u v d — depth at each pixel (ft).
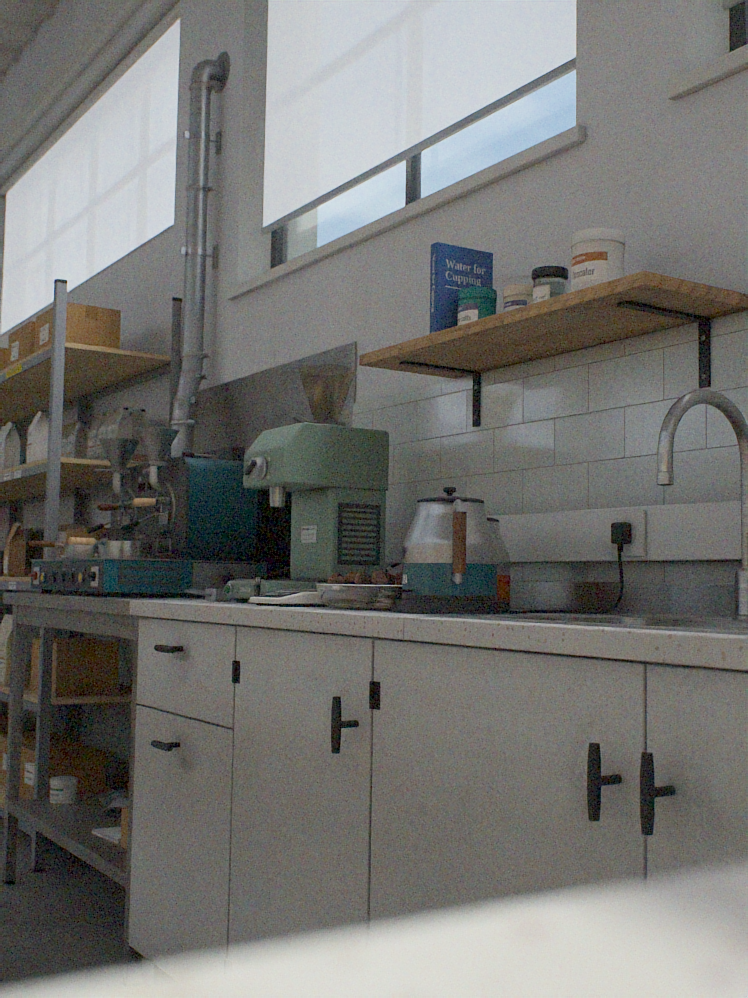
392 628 5.751
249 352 11.885
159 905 8.185
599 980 0.476
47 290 18.961
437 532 6.305
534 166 8.176
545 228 8.036
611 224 7.483
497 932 0.540
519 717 5.010
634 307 6.398
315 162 11.439
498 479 8.265
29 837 13.656
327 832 6.308
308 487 8.513
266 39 12.602
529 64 8.685
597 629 4.534
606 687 4.576
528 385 8.044
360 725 6.088
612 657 4.456
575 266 6.849
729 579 6.472
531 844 4.898
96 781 13.269
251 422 11.694
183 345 12.451
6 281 21.197
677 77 6.974
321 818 6.370
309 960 0.495
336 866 6.209
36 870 12.028
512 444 8.155
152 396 14.090
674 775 4.255
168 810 8.147
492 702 5.172
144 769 8.563
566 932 0.541
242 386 11.918
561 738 4.779
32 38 19.556
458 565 6.063
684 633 4.169
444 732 5.462
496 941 0.526
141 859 8.513
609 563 7.276
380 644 5.970
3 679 13.682
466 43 9.387
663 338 6.998
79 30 17.463
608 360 7.388
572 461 7.619
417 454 9.147
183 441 12.205
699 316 6.641
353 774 6.118
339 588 6.843
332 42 11.287
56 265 18.616
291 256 12.619
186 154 13.618
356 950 0.510
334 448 8.416
